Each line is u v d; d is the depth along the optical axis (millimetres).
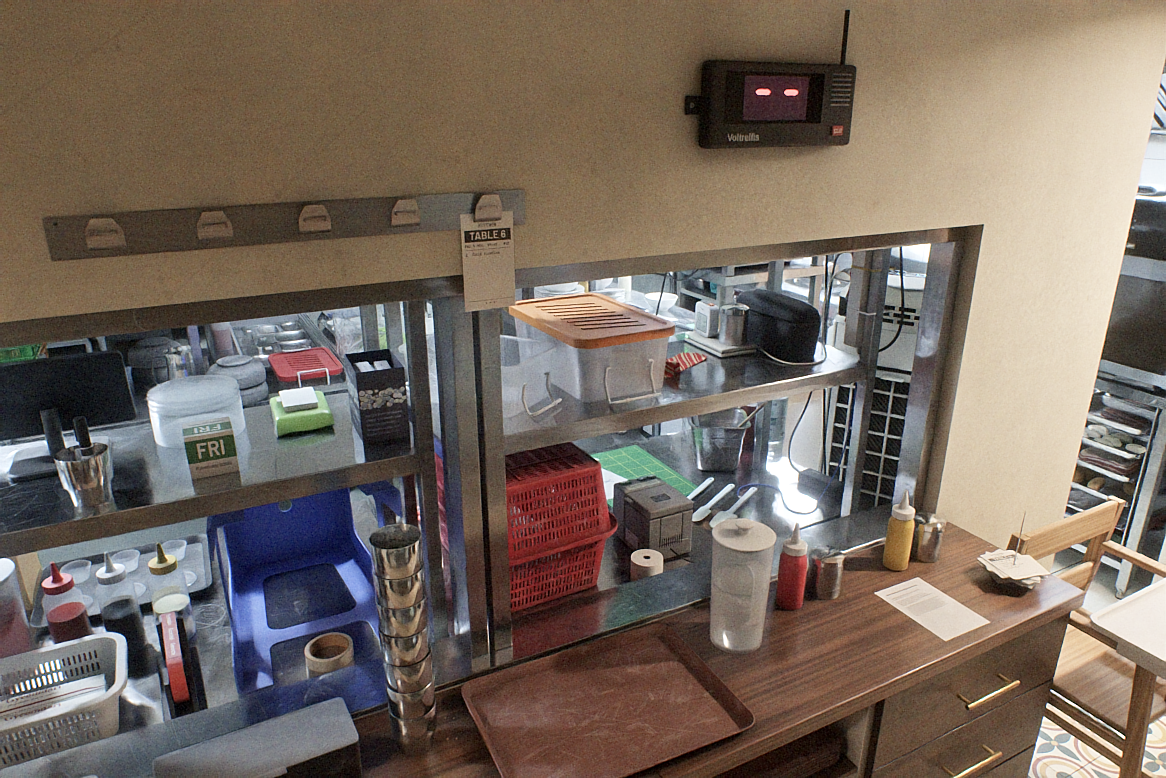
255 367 2709
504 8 1062
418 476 1422
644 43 1171
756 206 1357
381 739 1253
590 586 1753
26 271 902
